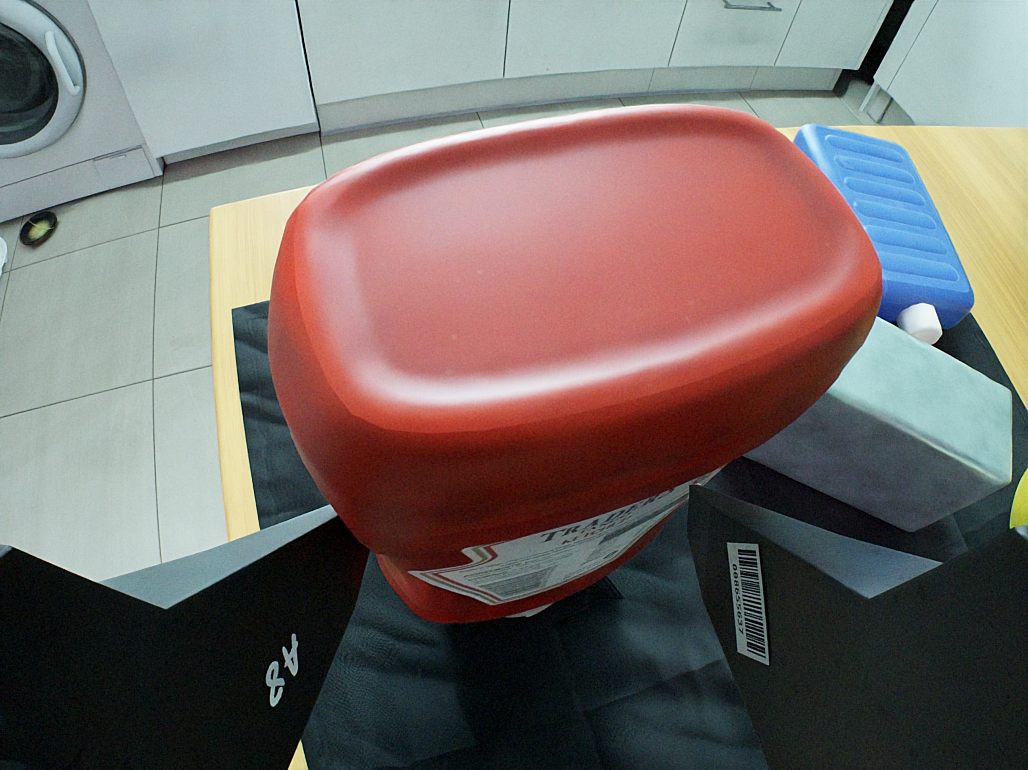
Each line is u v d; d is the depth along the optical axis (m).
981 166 0.369
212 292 0.259
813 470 0.221
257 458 0.222
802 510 0.229
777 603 0.072
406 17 1.304
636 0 1.420
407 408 0.056
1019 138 0.403
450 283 0.064
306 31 1.253
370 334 0.061
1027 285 0.311
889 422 0.179
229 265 0.266
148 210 1.435
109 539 1.031
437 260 0.066
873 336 0.194
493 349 0.061
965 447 0.175
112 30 1.054
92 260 1.345
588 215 0.071
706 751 0.182
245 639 0.070
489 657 0.195
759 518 0.085
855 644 0.055
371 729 0.180
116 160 1.372
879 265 0.071
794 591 0.068
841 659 0.057
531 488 0.062
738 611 0.083
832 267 0.071
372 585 0.204
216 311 0.253
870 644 0.052
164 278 1.333
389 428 0.055
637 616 0.205
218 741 0.062
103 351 1.226
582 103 1.755
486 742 0.181
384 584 0.204
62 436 1.119
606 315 0.064
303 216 0.066
